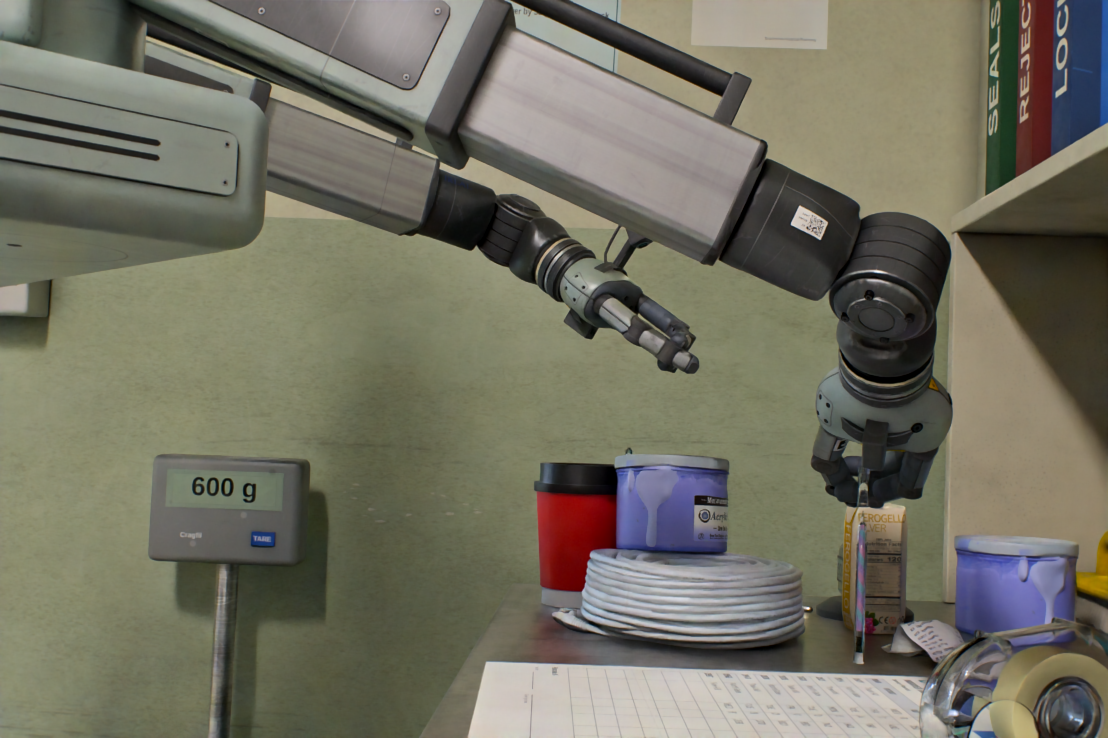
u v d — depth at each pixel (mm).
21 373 1883
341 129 1116
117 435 1874
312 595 1854
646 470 988
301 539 1764
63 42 680
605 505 1040
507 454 1858
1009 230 1163
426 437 1862
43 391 1880
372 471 1861
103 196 630
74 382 1880
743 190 687
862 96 1872
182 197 659
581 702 685
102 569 1864
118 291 1885
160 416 1874
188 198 662
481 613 1846
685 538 975
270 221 1885
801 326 1857
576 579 1037
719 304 1861
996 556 966
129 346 1881
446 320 1870
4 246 723
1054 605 958
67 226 634
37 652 1860
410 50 686
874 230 710
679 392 1856
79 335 1883
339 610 1852
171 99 656
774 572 894
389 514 1857
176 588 1860
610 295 1130
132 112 641
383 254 1878
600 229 1872
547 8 726
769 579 882
